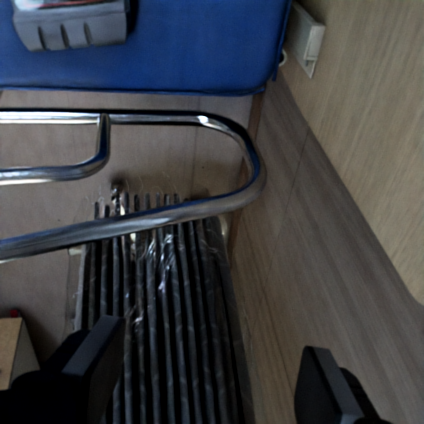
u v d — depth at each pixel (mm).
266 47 538
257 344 1406
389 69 430
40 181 494
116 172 1509
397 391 634
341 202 804
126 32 463
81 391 95
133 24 494
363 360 734
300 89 662
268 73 566
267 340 1293
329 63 562
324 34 575
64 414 79
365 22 471
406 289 612
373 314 700
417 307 587
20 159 1422
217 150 1509
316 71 603
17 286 1820
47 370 93
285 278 1121
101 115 597
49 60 506
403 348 620
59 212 1591
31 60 503
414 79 391
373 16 455
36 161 1435
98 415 110
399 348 629
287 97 1085
